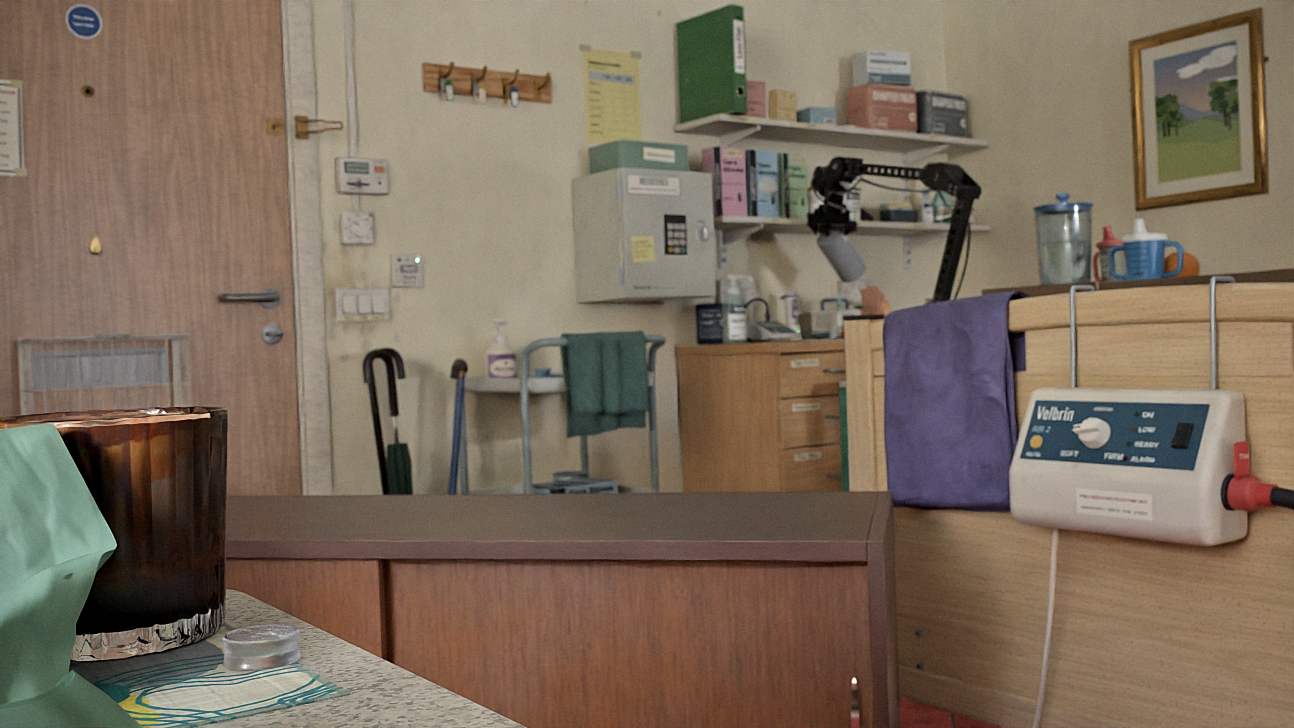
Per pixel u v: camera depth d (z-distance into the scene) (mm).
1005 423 1651
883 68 4083
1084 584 1604
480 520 1574
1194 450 1375
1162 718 1521
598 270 3466
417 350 3276
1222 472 1368
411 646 1490
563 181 3543
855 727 1361
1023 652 1688
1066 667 1632
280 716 473
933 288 4469
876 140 4078
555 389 2973
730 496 1721
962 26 4429
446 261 3325
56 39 2759
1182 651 1495
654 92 3733
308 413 3087
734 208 3676
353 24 3170
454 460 3119
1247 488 1344
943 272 3259
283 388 3063
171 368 2906
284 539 1475
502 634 1463
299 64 3070
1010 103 4274
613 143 3430
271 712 479
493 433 3410
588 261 3506
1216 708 1462
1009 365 1659
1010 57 4265
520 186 3460
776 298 4023
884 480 1887
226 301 2928
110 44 2826
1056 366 1622
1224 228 3665
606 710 1437
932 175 3221
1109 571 1572
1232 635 1442
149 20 2876
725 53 3583
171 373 2906
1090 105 4017
